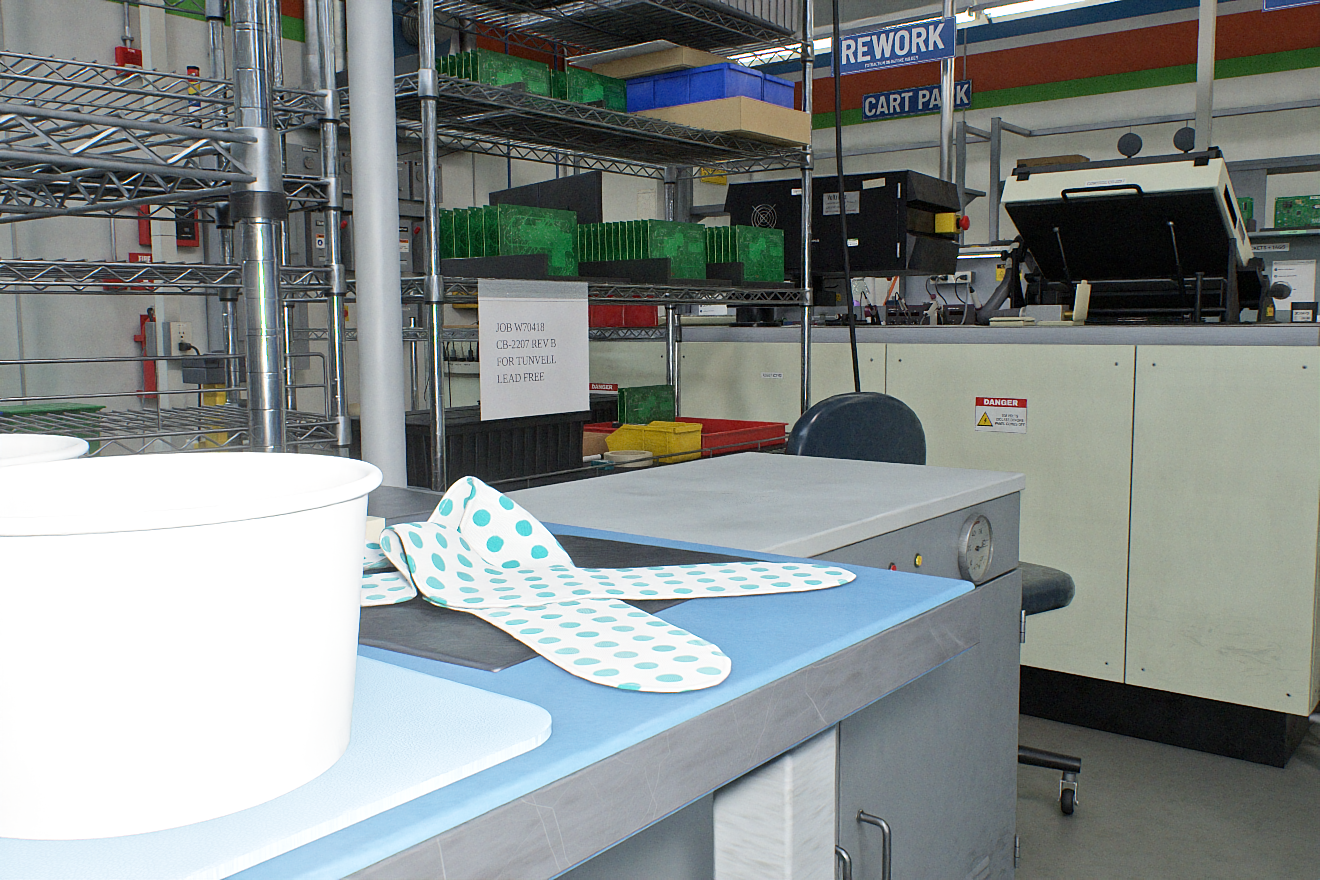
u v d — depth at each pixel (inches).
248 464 13.17
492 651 15.28
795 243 122.24
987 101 332.91
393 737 11.83
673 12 97.89
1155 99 304.93
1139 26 305.84
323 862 9.38
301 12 248.12
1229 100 294.06
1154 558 101.10
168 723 9.54
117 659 9.29
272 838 9.53
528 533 20.36
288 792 10.47
